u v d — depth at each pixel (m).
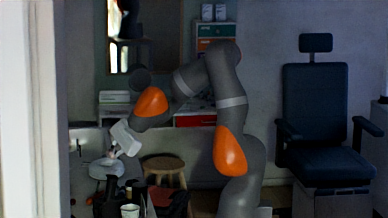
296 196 5.133
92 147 4.477
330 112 5.138
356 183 4.759
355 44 5.751
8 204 1.470
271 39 5.621
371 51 5.790
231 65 3.041
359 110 5.909
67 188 2.305
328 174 4.700
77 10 5.308
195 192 5.782
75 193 3.422
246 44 5.597
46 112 1.603
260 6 5.536
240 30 5.559
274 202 5.614
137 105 3.239
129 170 3.728
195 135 5.722
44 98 1.595
